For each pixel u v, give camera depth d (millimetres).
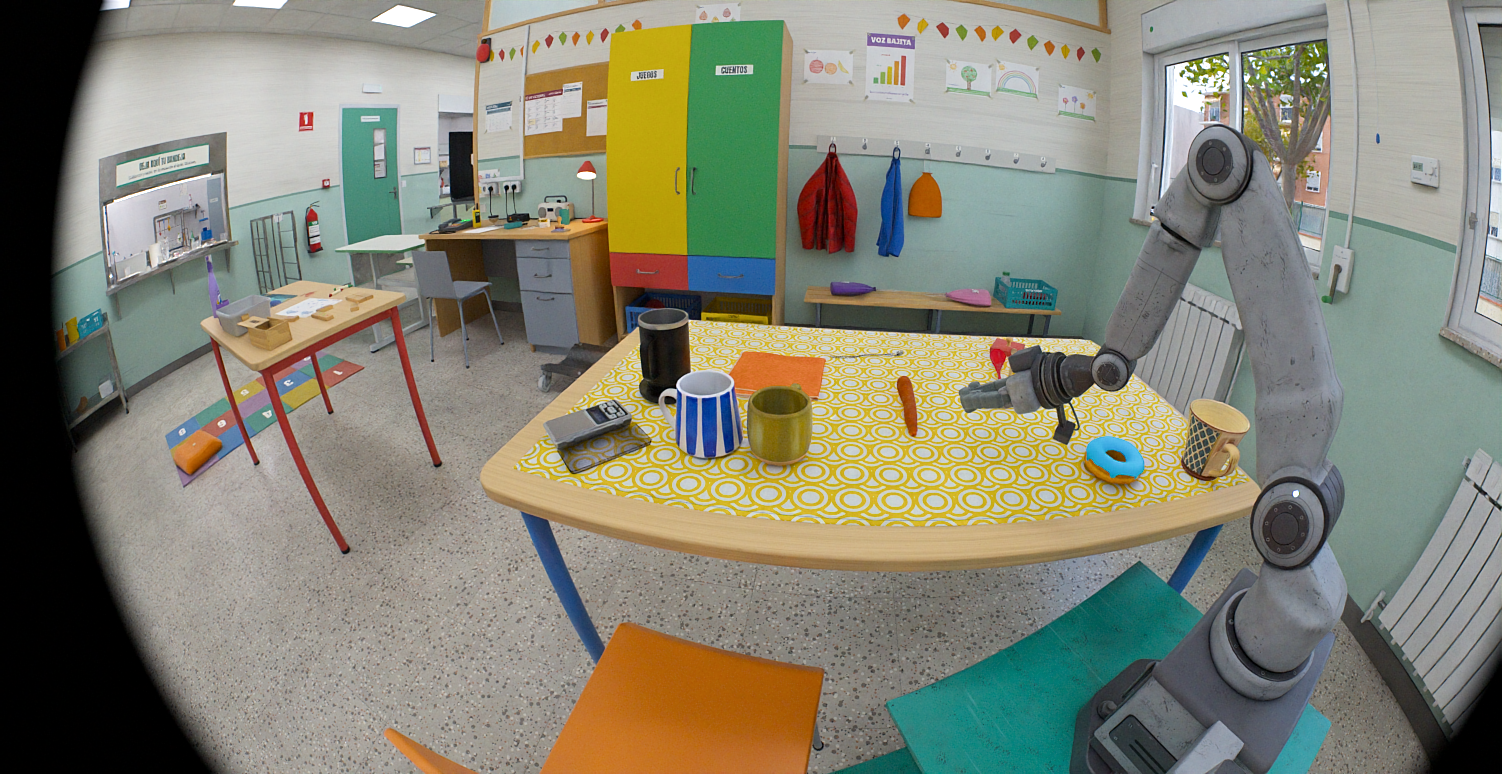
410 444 1356
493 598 845
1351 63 626
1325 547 157
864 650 897
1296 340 204
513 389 1969
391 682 448
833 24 2446
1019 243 2743
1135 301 378
